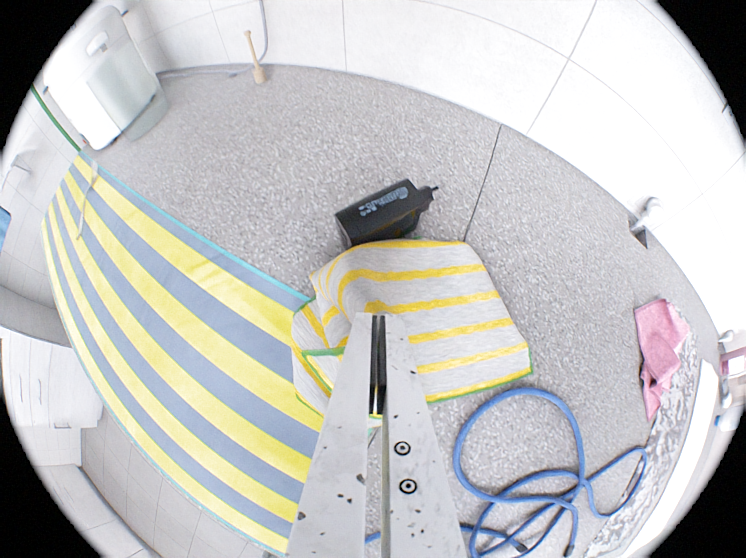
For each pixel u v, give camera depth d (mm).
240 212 257
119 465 744
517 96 259
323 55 322
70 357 589
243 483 173
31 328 333
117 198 269
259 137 292
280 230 251
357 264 168
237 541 715
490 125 308
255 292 230
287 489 175
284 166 276
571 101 214
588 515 144
